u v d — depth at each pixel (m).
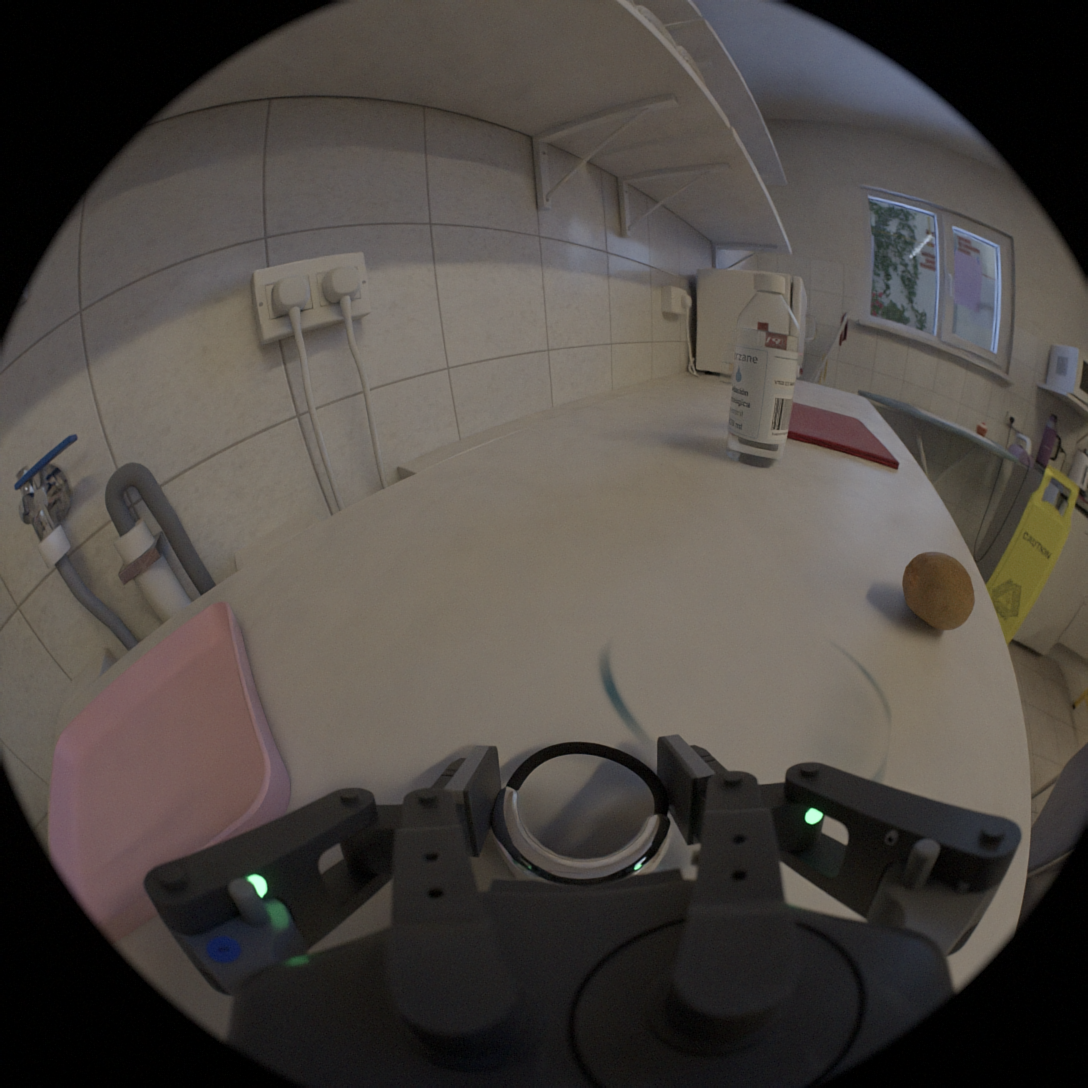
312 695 0.140
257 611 0.191
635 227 0.556
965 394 0.915
